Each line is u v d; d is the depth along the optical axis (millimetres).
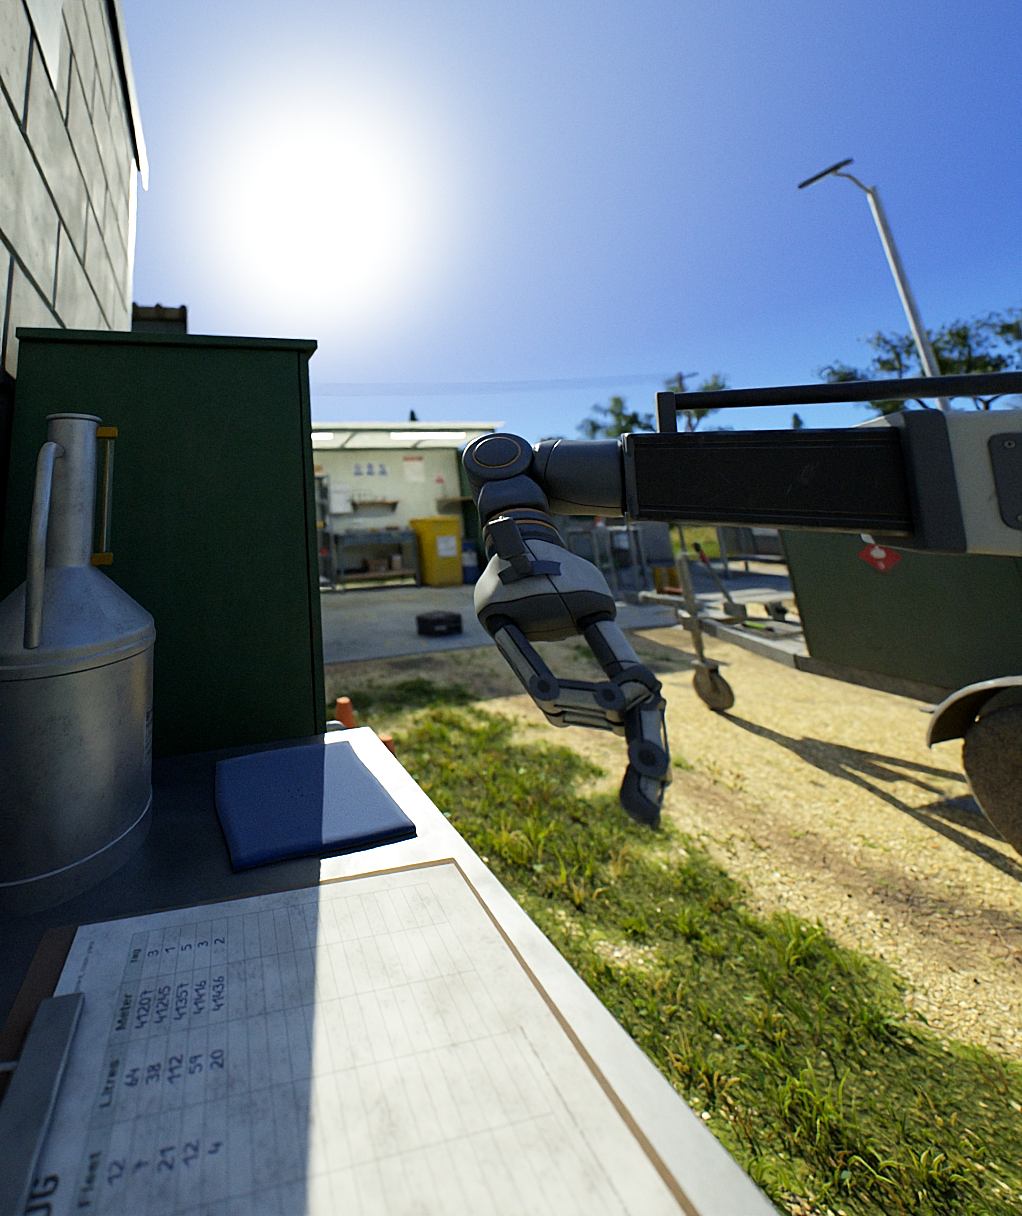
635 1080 236
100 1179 206
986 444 272
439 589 6737
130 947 317
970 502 272
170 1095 235
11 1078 239
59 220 1024
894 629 1697
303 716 682
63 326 1048
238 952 310
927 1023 988
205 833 436
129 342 734
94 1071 246
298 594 716
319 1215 192
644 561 6288
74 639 407
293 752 569
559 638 335
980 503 270
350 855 400
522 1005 270
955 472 277
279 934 322
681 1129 217
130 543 680
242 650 683
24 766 372
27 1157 208
